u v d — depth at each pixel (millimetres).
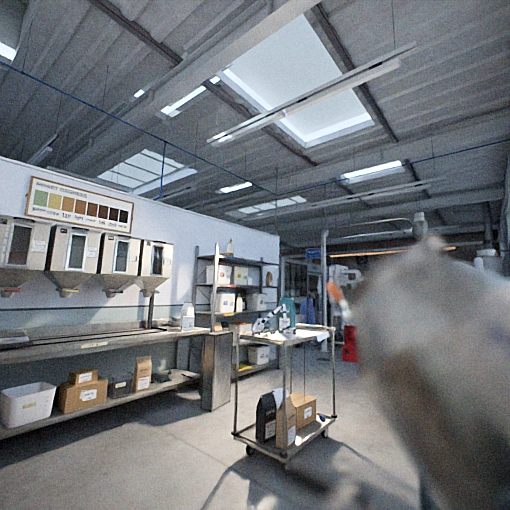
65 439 2305
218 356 3030
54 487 1748
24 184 2531
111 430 2467
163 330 3049
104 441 2287
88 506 1601
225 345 3148
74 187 2827
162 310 3499
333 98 4177
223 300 3823
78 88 3679
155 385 2886
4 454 2082
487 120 3979
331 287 859
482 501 449
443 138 4294
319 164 5658
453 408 480
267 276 4751
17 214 2476
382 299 634
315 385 3784
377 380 596
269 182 6362
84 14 2650
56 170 4239
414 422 531
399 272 644
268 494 1725
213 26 2743
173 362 3560
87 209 2913
